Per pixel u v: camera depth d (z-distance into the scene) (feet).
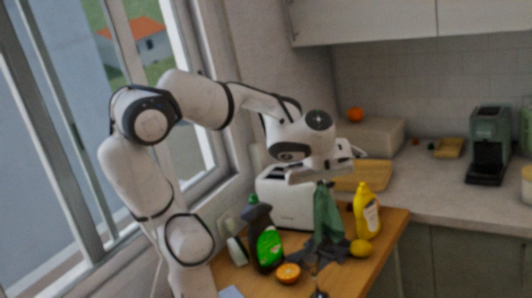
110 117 3.606
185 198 5.339
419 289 6.271
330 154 4.185
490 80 6.441
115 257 4.452
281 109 4.148
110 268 4.414
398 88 7.194
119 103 3.353
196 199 5.489
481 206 5.454
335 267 4.919
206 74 5.474
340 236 5.259
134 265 4.571
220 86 3.656
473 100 6.680
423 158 6.757
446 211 5.507
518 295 5.526
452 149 6.790
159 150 4.809
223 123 3.676
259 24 5.991
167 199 3.657
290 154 4.033
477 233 5.451
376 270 4.833
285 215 5.600
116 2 4.270
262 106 4.143
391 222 5.423
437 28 5.469
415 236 5.927
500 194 5.588
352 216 5.695
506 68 6.268
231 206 5.769
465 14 5.223
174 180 5.009
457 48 6.484
